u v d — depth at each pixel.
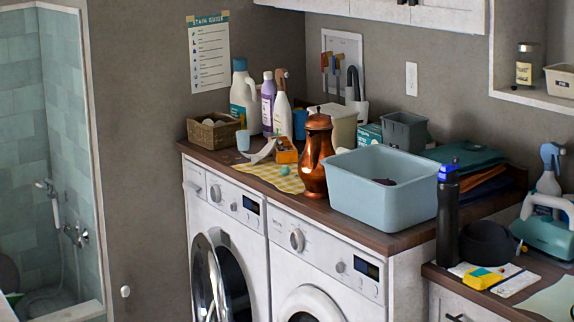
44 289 3.970
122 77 3.250
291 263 2.777
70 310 3.461
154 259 3.475
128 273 3.408
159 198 3.443
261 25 3.618
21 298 3.600
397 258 2.281
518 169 2.617
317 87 3.751
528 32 2.459
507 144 2.762
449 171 2.245
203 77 3.479
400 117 2.896
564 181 2.559
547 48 2.526
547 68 2.286
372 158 2.675
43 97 3.846
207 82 3.495
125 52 3.240
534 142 2.650
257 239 2.970
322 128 2.596
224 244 3.244
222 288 3.008
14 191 3.829
